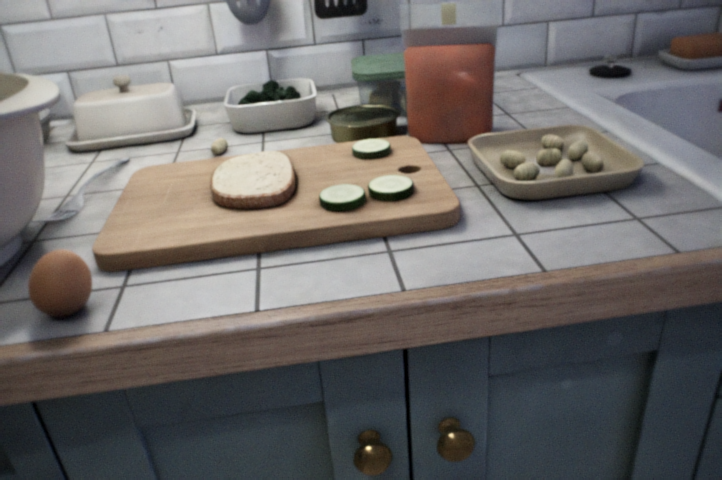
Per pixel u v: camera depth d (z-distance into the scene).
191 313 0.440
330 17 0.870
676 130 0.894
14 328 0.440
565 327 0.509
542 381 0.545
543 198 0.557
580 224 0.515
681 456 0.608
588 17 0.967
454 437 0.512
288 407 0.520
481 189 0.594
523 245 0.491
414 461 0.559
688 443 0.600
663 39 0.996
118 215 0.562
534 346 0.514
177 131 0.799
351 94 0.950
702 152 0.625
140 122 0.800
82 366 0.416
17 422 0.480
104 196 0.654
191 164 0.669
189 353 0.423
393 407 0.525
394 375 0.508
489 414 0.555
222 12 0.890
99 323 0.438
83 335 0.425
